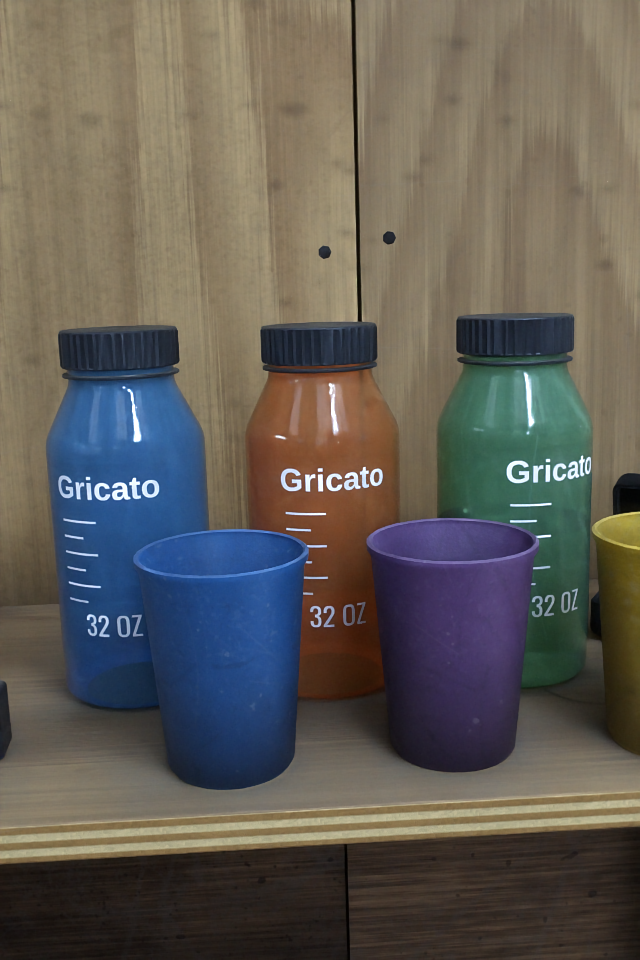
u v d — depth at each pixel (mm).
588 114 703
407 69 690
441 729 467
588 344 736
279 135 695
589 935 839
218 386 728
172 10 674
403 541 511
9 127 683
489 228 715
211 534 508
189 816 444
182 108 687
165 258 707
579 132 705
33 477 733
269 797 457
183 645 446
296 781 470
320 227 709
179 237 705
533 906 830
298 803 451
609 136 707
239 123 691
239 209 703
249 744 459
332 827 448
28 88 679
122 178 694
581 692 558
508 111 700
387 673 484
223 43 680
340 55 686
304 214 706
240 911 818
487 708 465
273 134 694
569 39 692
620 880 830
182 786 469
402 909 824
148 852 446
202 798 458
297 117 693
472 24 687
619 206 717
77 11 671
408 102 695
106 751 506
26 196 693
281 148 696
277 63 685
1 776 484
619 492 665
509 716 476
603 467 756
